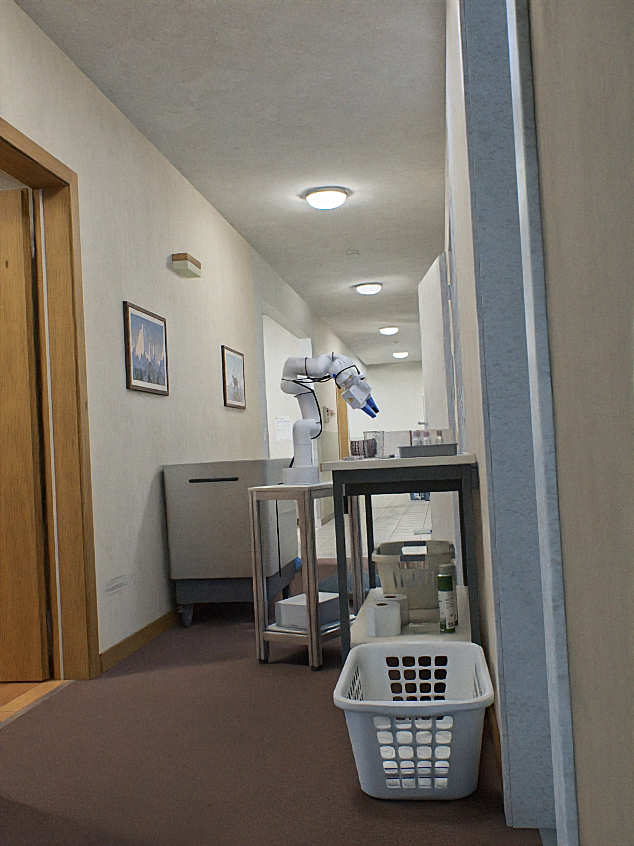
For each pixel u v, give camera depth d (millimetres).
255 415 6386
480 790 2013
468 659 2426
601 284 512
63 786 2177
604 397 523
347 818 1898
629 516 471
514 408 1824
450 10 2689
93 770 2280
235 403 5719
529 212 774
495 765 2163
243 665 3334
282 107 3973
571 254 616
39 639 3240
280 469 4380
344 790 2056
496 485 1827
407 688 2896
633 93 407
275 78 3663
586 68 520
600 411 539
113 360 3661
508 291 1831
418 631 2716
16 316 3280
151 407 4106
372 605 2721
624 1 415
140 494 3891
